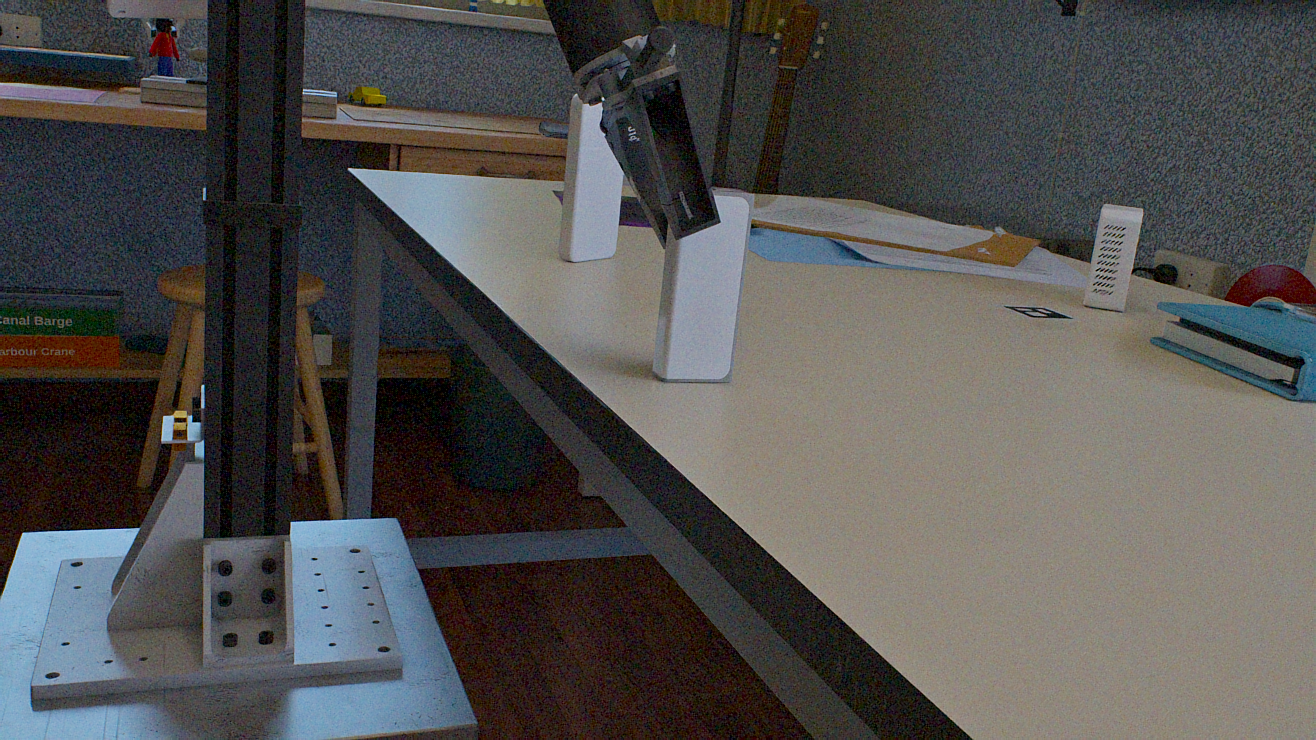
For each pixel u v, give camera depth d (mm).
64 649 820
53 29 2540
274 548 870
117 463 2458
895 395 704
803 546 464
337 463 2588
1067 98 2317
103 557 962
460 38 2845
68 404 2740
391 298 2953
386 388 2998
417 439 2796
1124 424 693
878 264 1203
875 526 492
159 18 2399
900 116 2865
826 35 3181
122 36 2591
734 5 1638
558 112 2978
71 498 2262
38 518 2160
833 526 488
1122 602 443
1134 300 1150
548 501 2498
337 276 2892
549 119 2896
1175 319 1067
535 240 1131
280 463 861
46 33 2538
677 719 1721
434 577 2091
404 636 907
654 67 610
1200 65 2018
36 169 2600
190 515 849
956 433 639
